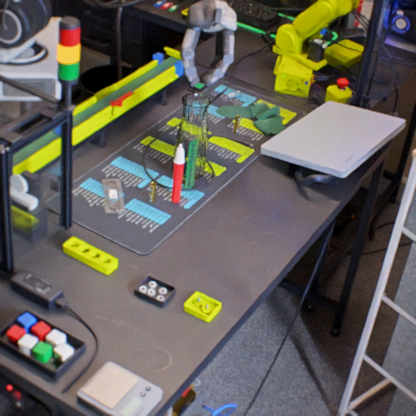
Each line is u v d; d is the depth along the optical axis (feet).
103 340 5.136
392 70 8.272
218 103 7.734
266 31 9.198
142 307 5.428
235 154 7.059
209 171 6.800
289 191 6.739
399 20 9.228
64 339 5.009
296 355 8.635
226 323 5.412
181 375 4.990
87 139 6.726
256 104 7.622
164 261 5.835
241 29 9.101
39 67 6.985
